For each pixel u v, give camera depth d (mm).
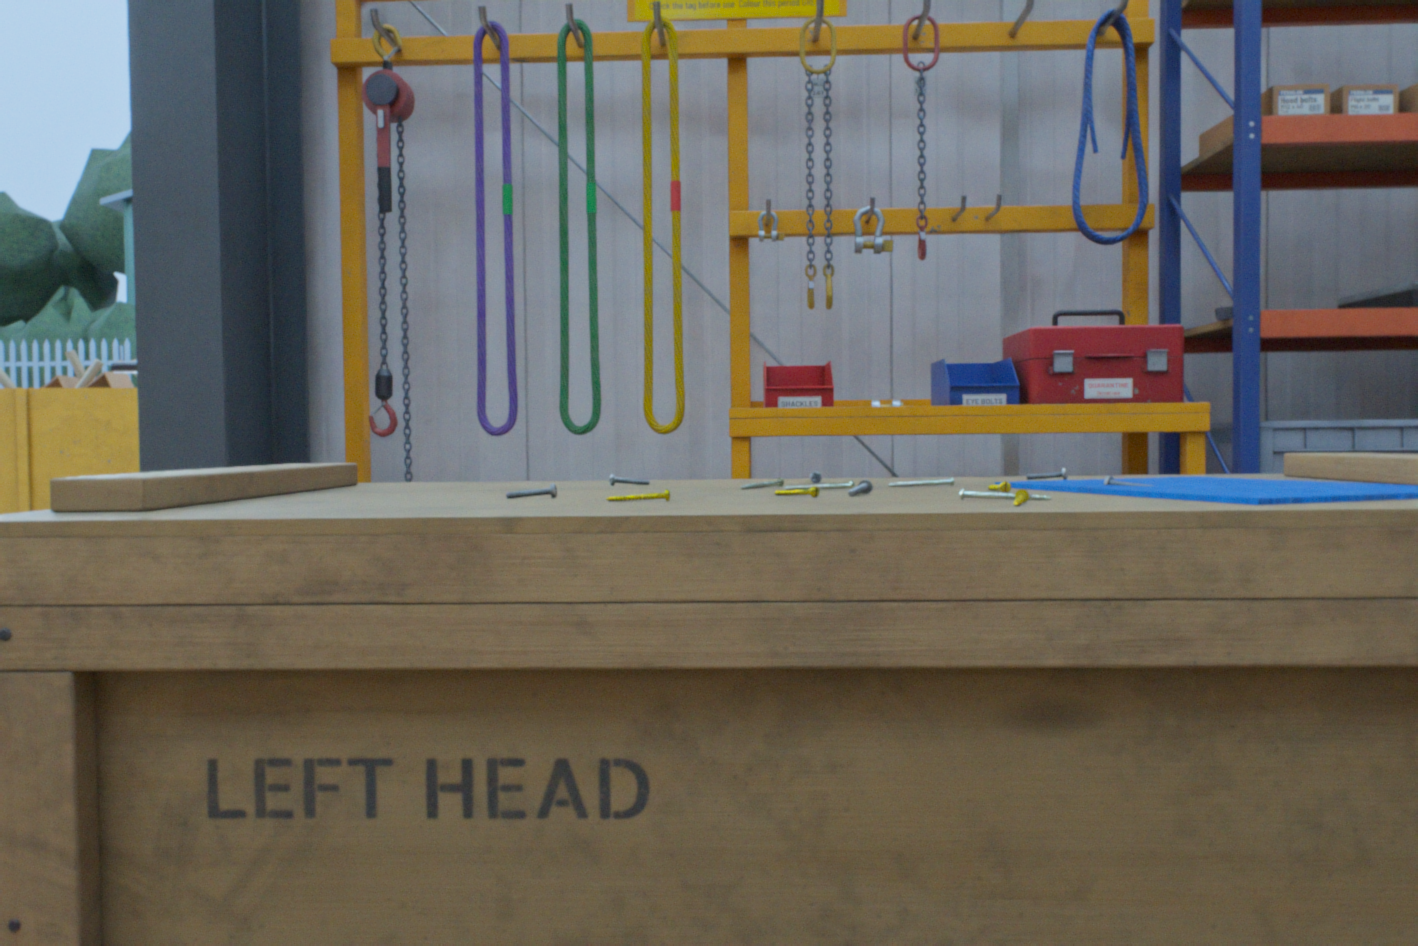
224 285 2527
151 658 559
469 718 574
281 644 556
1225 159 2508
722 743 570
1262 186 2645
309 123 2968
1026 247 2907
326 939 581
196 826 582
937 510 559
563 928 576
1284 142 2232
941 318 2922
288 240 2760
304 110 2968
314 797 578
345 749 577
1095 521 539
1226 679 559
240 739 579
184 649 558
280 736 578
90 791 575
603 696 571
